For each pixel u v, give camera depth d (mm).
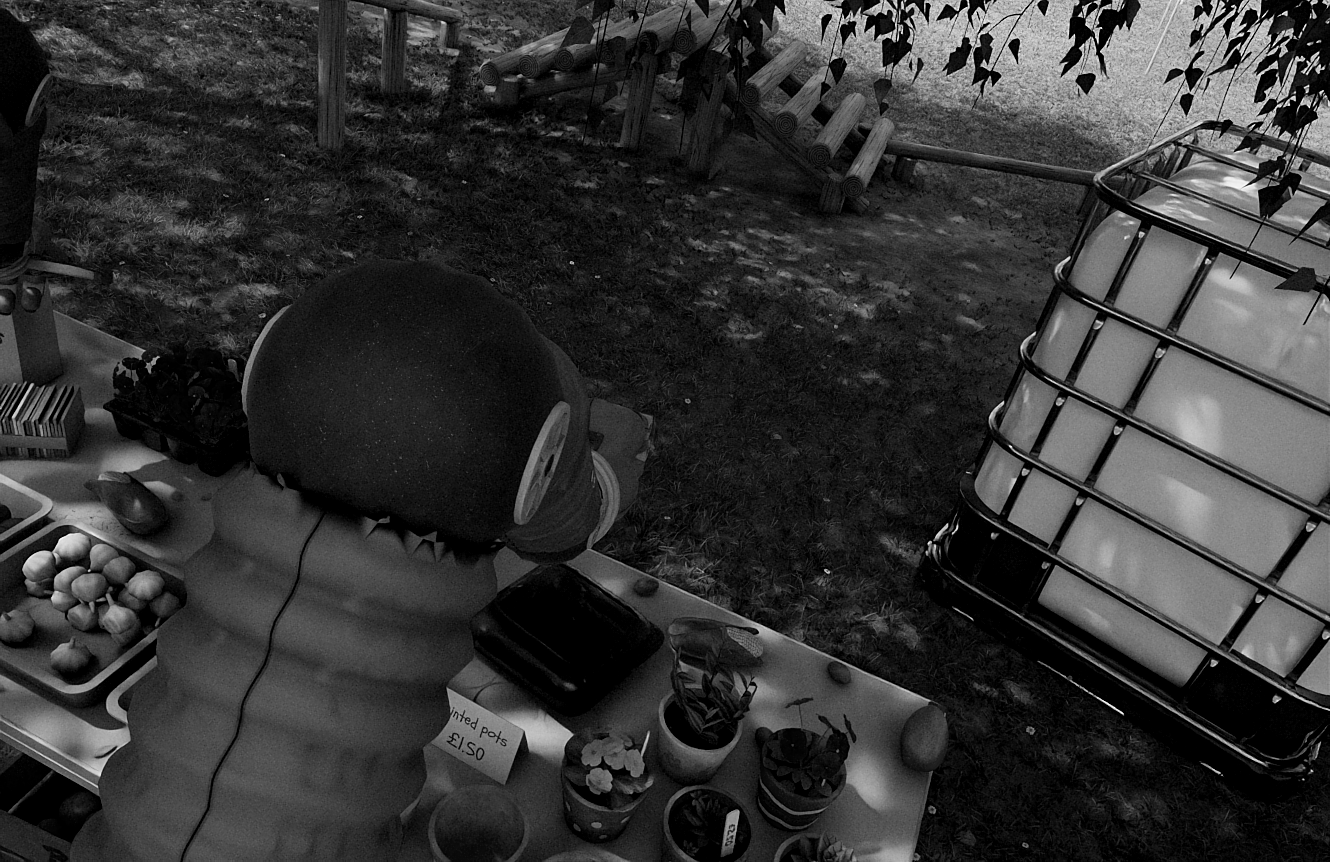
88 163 3975
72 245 1449
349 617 316
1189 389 2232
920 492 3244
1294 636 2269
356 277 335
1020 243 5364
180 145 4281
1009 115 7660
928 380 3884
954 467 3408
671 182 5076
